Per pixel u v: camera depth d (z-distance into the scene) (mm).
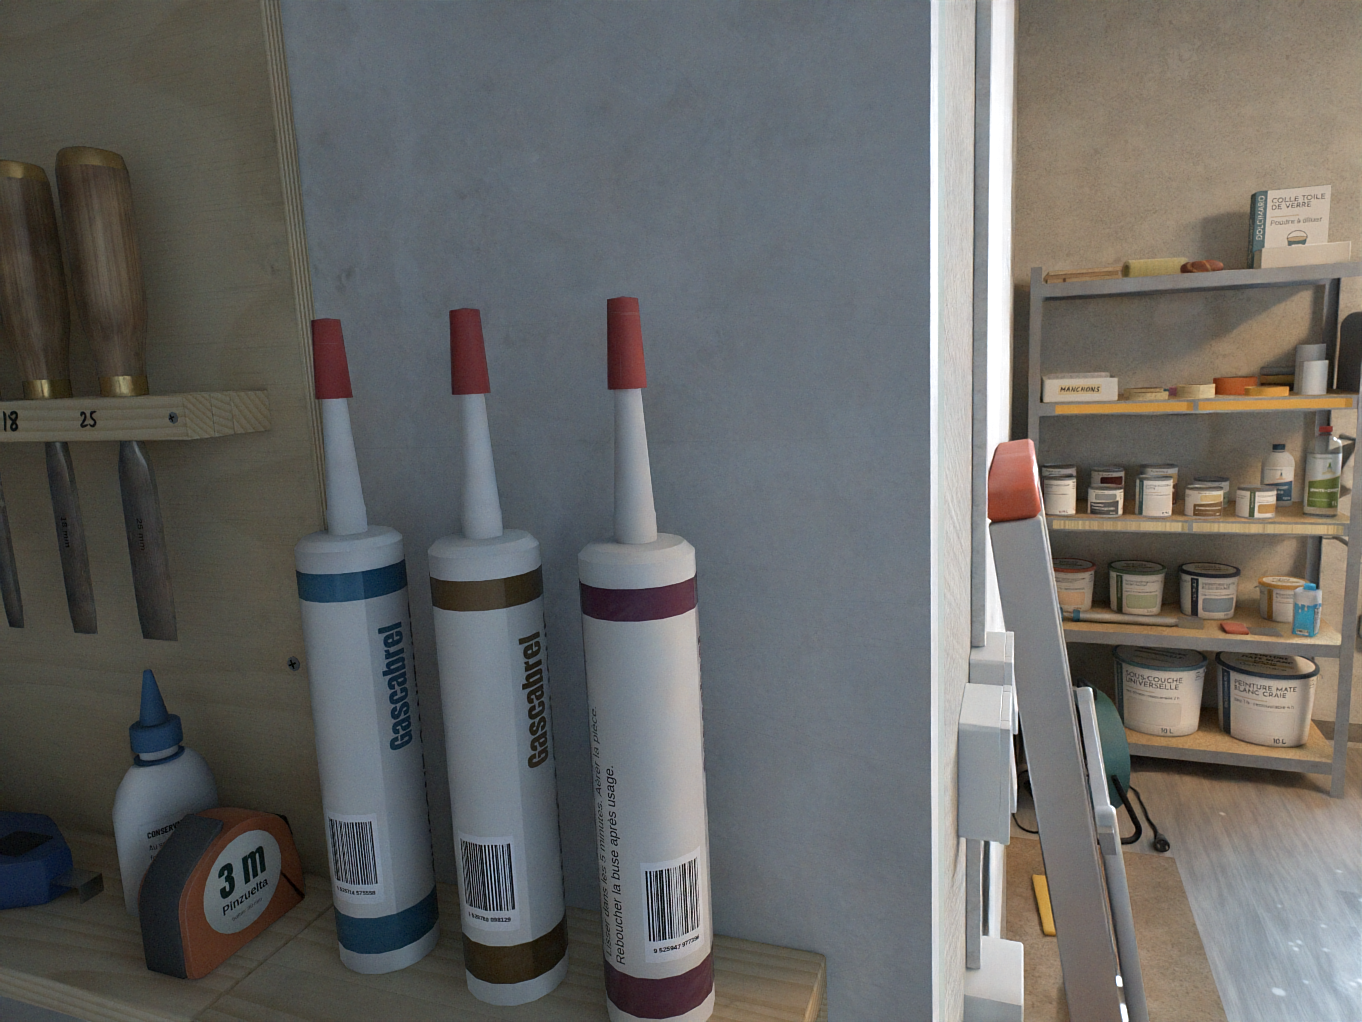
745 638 436
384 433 490
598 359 439
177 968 445
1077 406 2785
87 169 454
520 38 426
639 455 372
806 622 424
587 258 432
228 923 463
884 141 377
